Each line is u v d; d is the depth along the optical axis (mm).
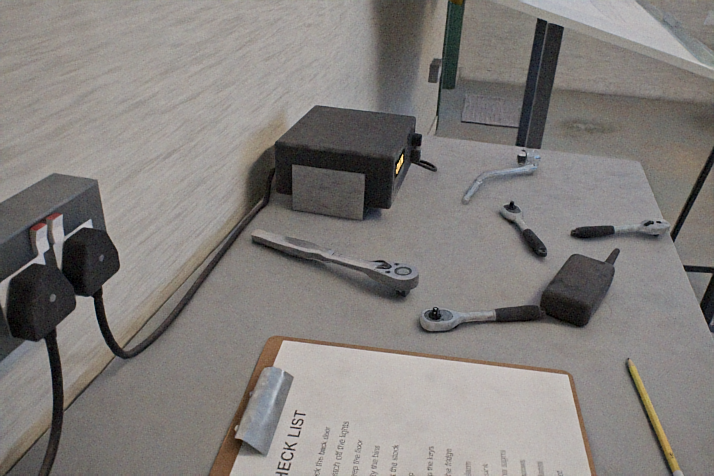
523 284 787
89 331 619
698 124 3959
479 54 4598
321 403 582
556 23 1438
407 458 529
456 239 884
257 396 568
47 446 492
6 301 442
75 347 601
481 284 783
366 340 674
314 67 1207
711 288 1621
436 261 828
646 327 718
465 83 4602
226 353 645
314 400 585
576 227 934
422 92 2859
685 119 4042
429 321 685
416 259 831
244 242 851
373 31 1666
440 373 626
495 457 534
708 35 4186
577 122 3886
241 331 679
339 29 1339
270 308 718
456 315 698
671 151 3491
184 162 757
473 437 553
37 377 554
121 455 524
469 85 4557
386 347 665
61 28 516
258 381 588
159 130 690
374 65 1745
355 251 842
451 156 1171
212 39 779
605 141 3592
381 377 617
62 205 485
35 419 560
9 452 533
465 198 980
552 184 1074
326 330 687
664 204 2856
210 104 801
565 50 4444
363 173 892
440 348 668
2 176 478
